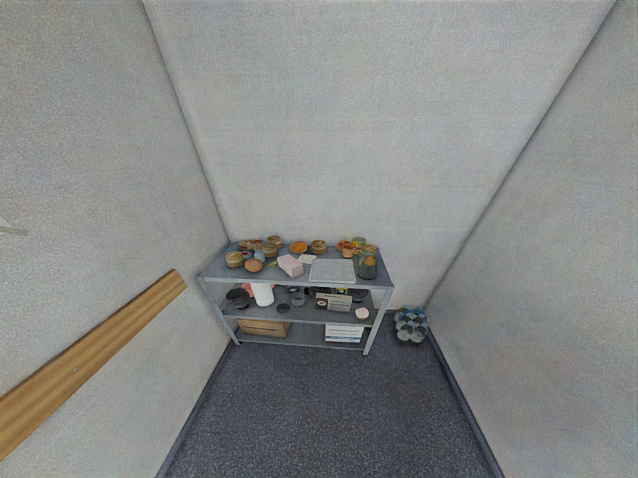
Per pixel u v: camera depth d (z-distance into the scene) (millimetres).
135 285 671
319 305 1153
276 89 753
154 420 782
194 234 944
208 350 1117
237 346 1378
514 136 785
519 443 750
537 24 598
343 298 1099
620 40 545
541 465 672
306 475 837
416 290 1437
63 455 509
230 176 994
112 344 592
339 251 1141
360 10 610
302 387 1142
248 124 837
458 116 759
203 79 752
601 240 558
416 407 1053
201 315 1035
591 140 594
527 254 765
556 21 592
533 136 770
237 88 761
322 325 1437
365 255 916
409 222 1077
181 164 838
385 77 705
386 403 1070
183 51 706
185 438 944
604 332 540
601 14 576
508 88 696
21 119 408
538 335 707
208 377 1133
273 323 1234
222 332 1256
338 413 1031
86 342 527
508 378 811
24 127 413
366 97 746
